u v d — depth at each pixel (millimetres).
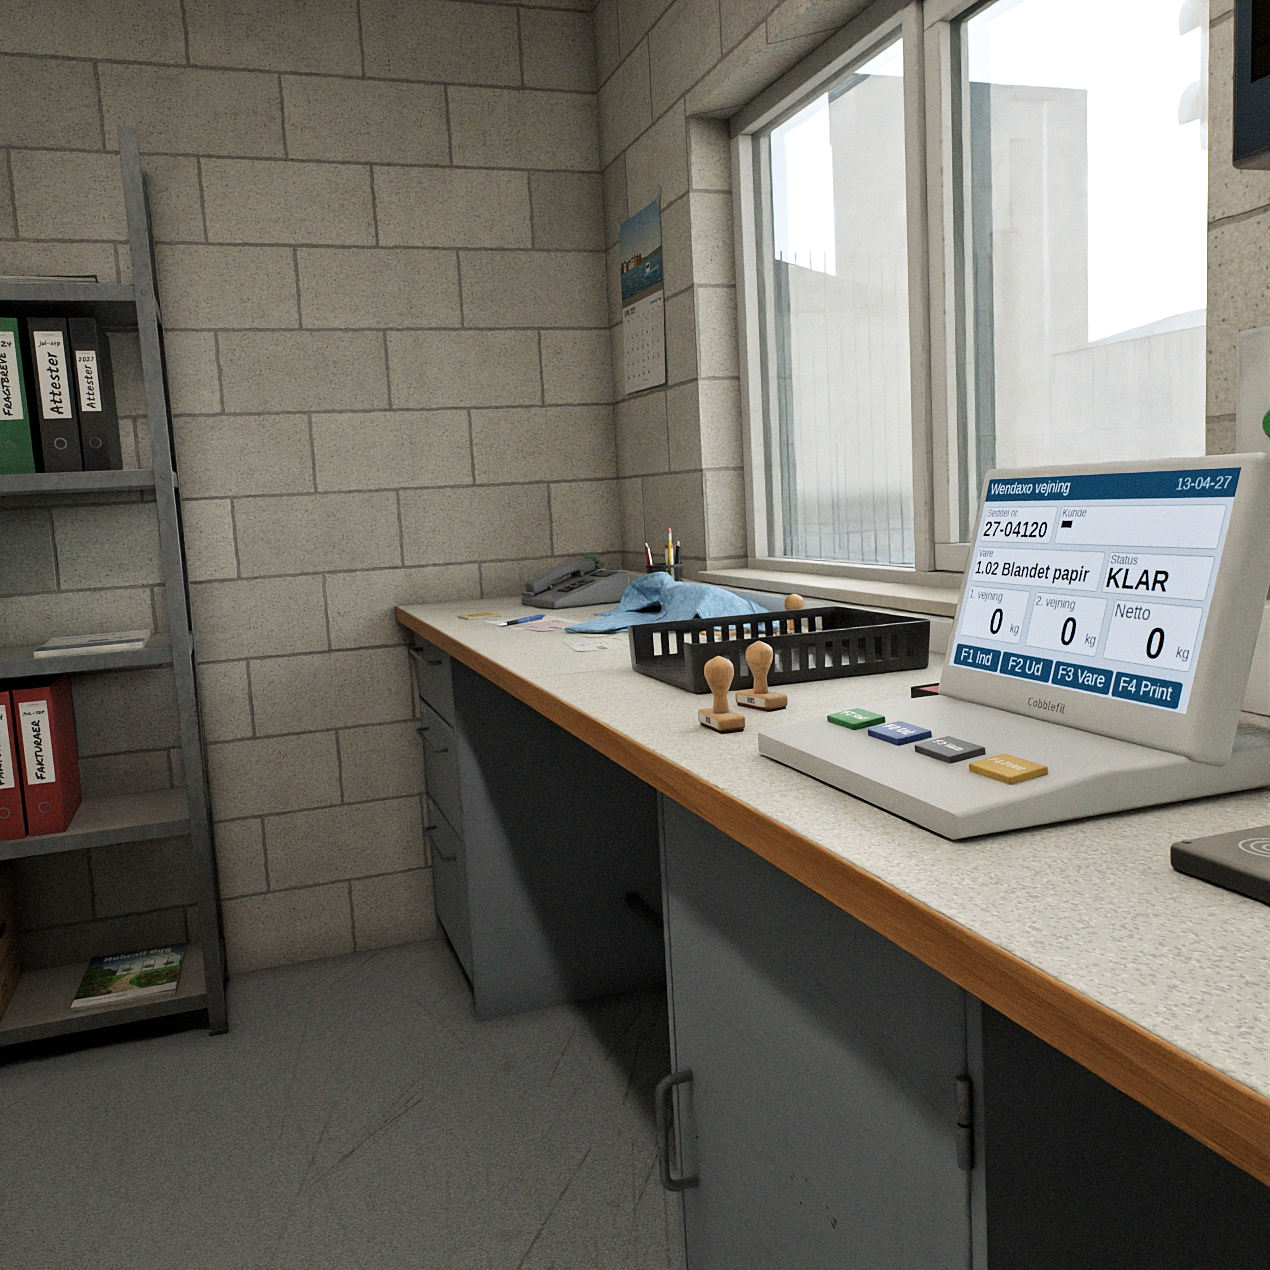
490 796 2516
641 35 2658
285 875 2917
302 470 2839
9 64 2557
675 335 2624
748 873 1033
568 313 3022
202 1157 2080
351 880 2973
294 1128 2158
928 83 1821
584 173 3001
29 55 2568
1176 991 553
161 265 2694
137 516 2726
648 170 2692
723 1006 1121
